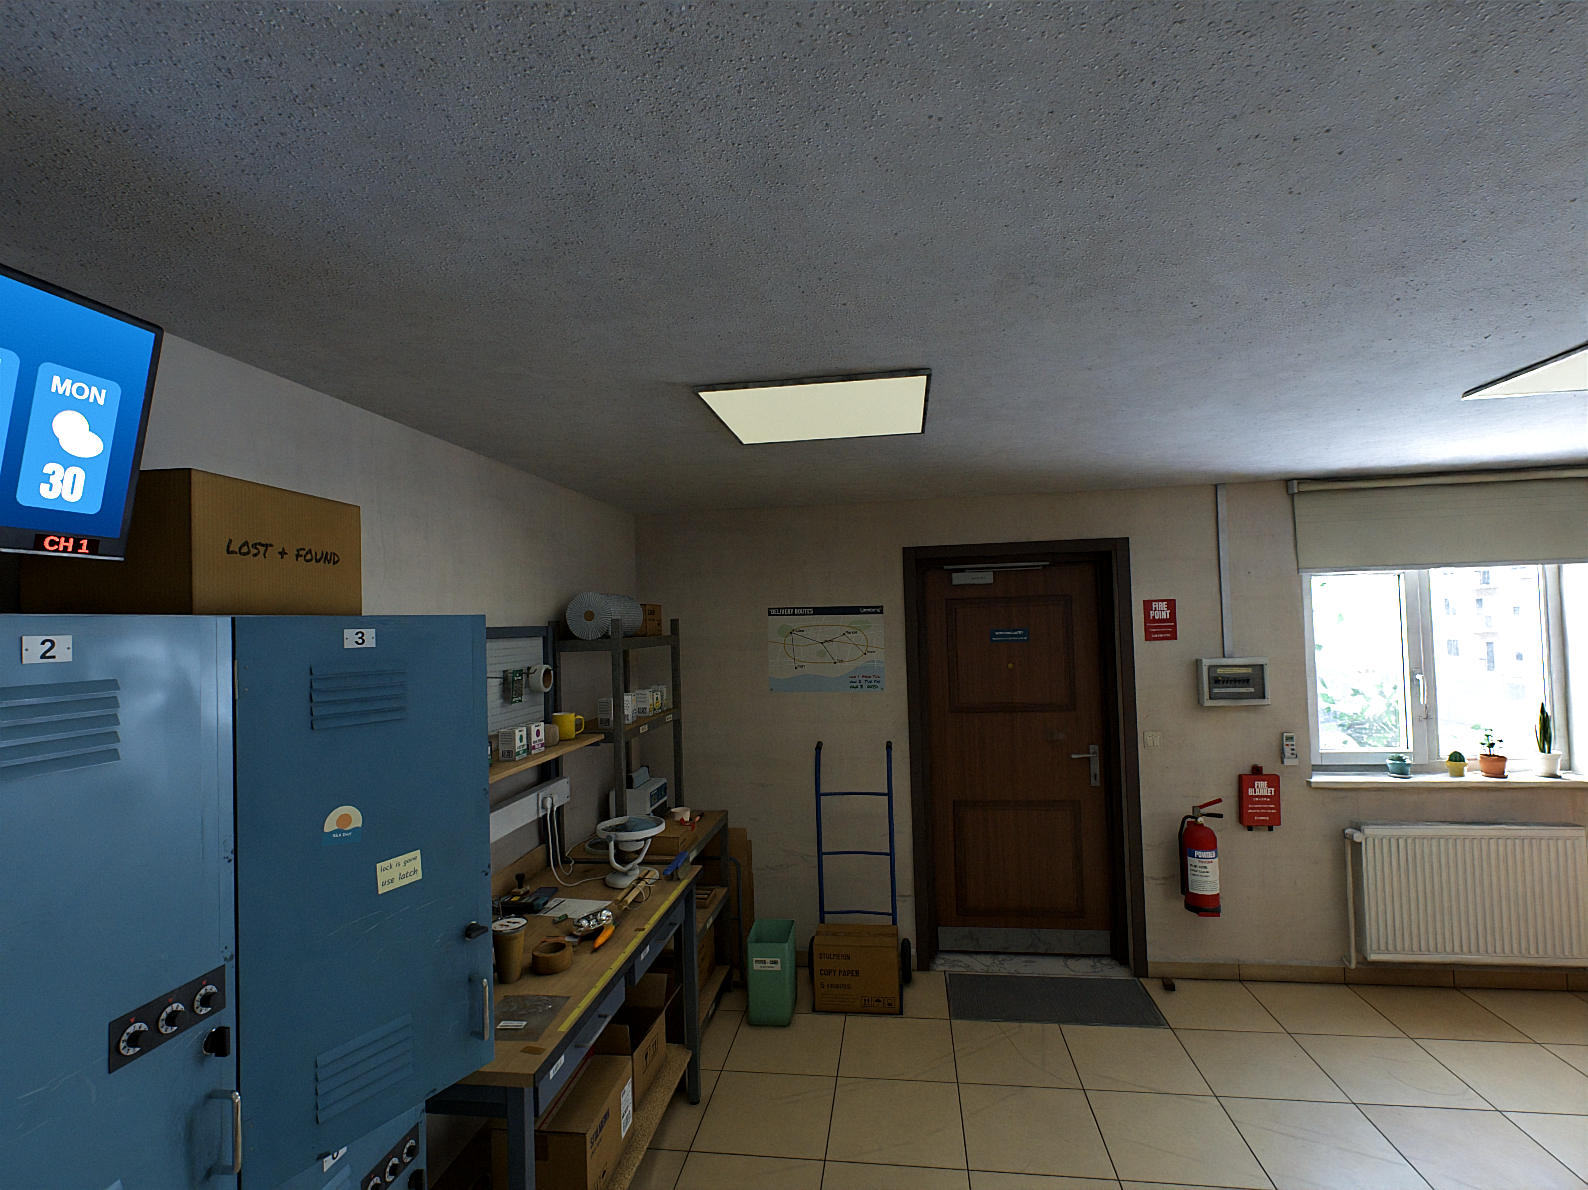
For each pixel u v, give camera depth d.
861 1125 2.646
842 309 1.476
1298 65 0.849
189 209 1.064
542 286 1.337
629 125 0.915
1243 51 0.825
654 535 4.052
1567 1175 2.317
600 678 3.544
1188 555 3.677
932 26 0.777
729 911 3.647
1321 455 3.055
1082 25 0.782
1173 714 3.670
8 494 0.891
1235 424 2.496
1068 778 3.916
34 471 0.913
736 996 3.591
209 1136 1.020
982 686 3.982
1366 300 1.511
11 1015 0.801
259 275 1.264
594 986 1.913
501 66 0.813
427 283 1.312
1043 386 2.015
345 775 1.207
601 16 0.751
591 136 0.934
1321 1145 2.478
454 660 1.376
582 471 2.919
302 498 1.337
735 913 3.814
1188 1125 2.594
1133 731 3.681
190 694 1.014
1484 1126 2.544
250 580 1.217
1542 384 2.096
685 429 2.342
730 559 3.992
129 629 0.937
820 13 0.756
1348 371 1.967
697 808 3.986
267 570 1.252
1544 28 0.805
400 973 1.269
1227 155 1.013
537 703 2.852
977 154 0.994
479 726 1.414
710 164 0.998
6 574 1.206
